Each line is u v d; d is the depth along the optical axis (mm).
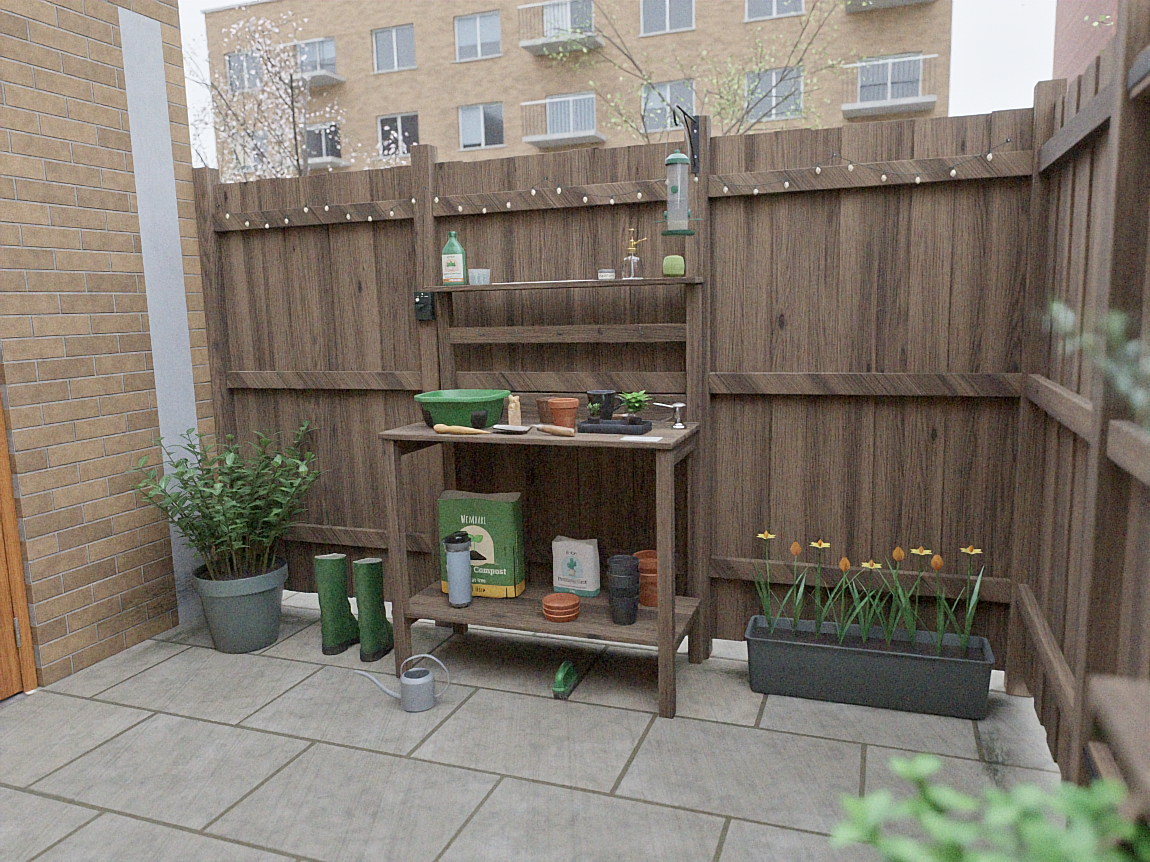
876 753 2355
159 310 3335
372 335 3337
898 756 2336
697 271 2812
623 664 2979
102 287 3090
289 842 2030
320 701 2758
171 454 3409
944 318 2616
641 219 2906
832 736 2453
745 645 3113
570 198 2939
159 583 3369
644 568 2810
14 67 2759
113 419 3148
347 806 2171
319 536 3529
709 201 2803
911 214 2612
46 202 2876
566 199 2945
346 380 3369
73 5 2952
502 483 3233
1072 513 2073
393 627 2885
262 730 2582
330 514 3535
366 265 3300
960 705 2527
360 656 3060
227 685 2897
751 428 2880
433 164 3128
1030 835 598
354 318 3354
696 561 2910
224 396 3579
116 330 3151
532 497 3206
